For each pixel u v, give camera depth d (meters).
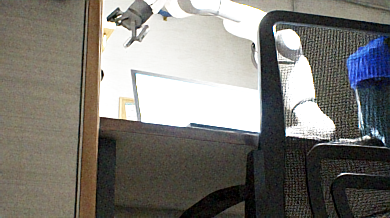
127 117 3.720
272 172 1.216
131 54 3.870
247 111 1.648
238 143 1.226
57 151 1.036
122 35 3.885
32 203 0.996
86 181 1.038
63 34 1.101
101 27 1.168
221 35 4.160
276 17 1.240
